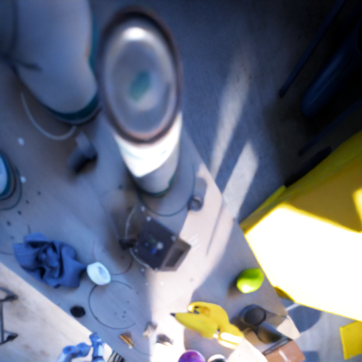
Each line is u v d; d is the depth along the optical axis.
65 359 0.252
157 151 0.166
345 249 0.470
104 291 0.345
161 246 0.210
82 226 0.289
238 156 0.790
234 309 0.370
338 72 0.549
